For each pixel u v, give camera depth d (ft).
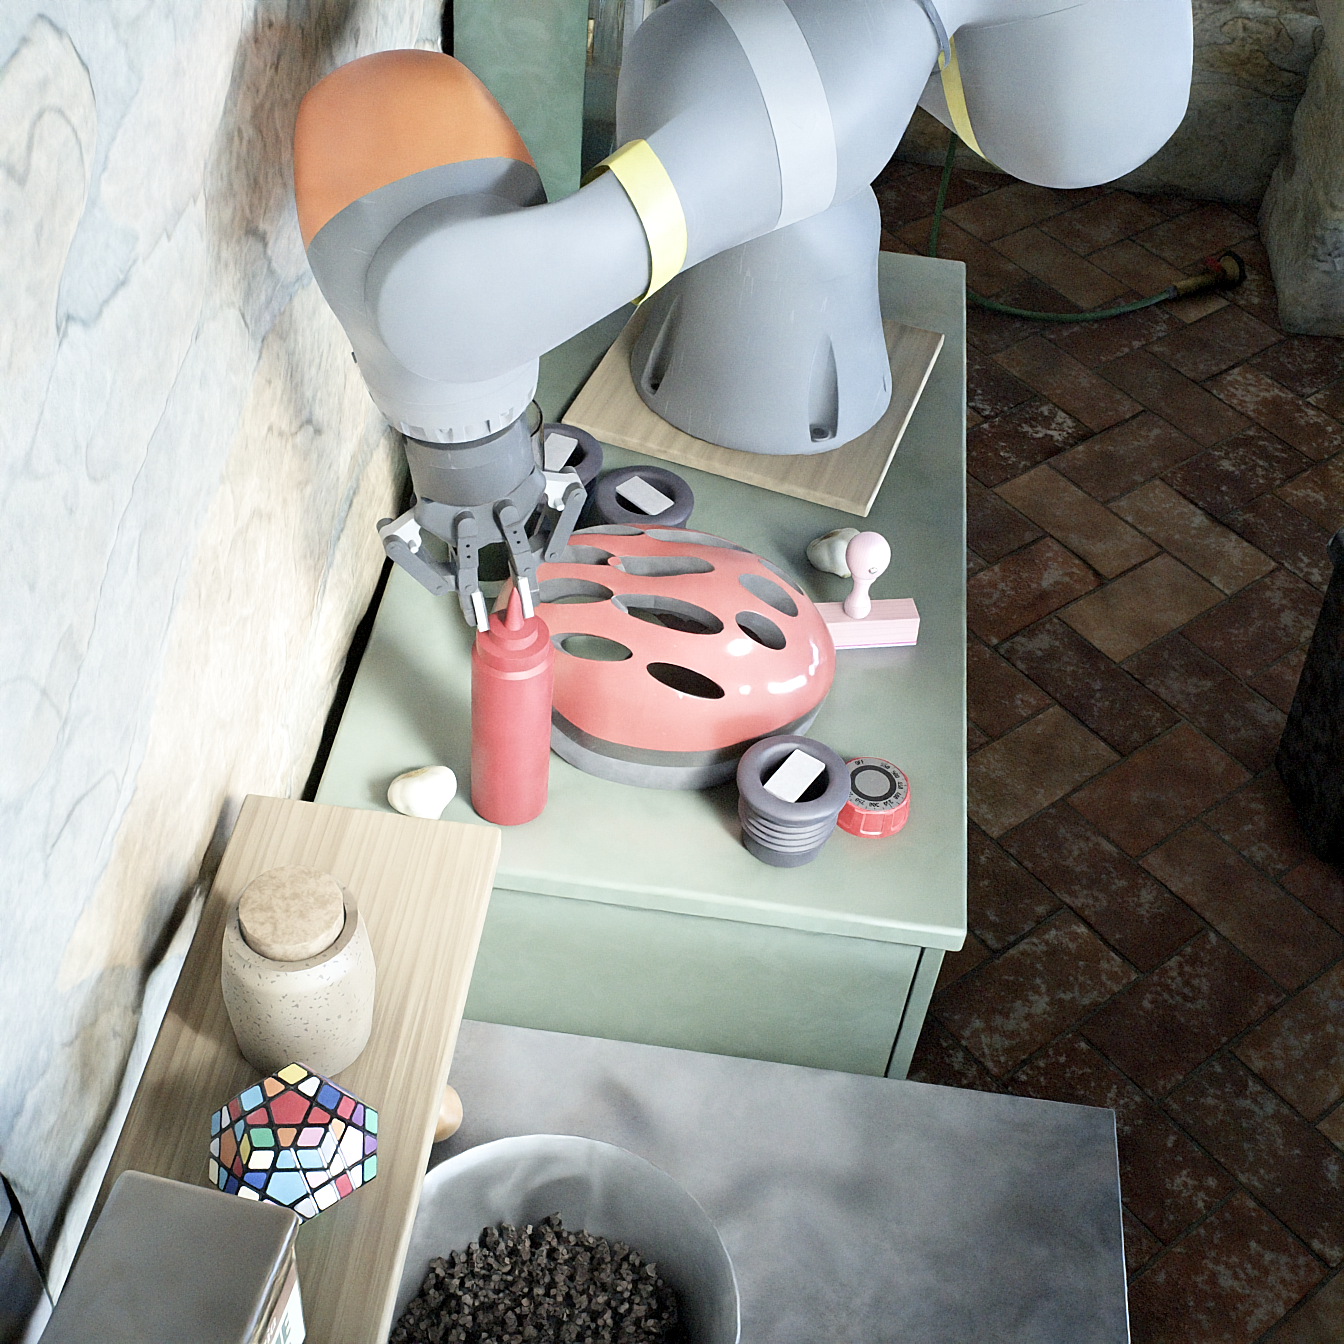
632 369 5.497
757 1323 3.727
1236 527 10.275
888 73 3.223
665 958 4.459
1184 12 3.380
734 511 5.173
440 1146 3.948
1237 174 12.641
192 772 3.440
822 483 5.226
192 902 3.573
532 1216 3.747
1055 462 10.556
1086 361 11.302
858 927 4.212
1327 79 11.498
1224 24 11.931
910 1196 3.959
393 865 3.561
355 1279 2.962
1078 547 10.034
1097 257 12.175
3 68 2.231
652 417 5.376
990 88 3.470
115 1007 3.202
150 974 3.415
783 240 4.922
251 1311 2.522
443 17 4.902
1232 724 9.164
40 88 2.312
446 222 2.963
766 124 3.162
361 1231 3.021
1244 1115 7.555
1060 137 3.432
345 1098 2.942
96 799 2.920
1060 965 8.018
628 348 5.609
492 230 2.976
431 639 4.710
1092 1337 3.767
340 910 3.025
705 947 4.410
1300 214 11.681
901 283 6.073
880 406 5.434
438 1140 3.910
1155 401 11.066
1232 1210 7.240
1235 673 9.432
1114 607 9.711
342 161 3.030
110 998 3.174
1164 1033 7.809
